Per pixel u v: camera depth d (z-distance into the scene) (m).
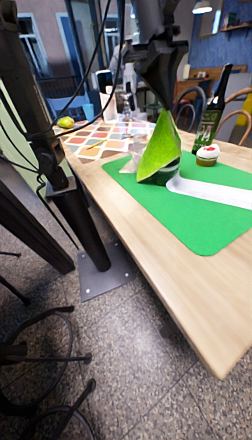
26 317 0.848
